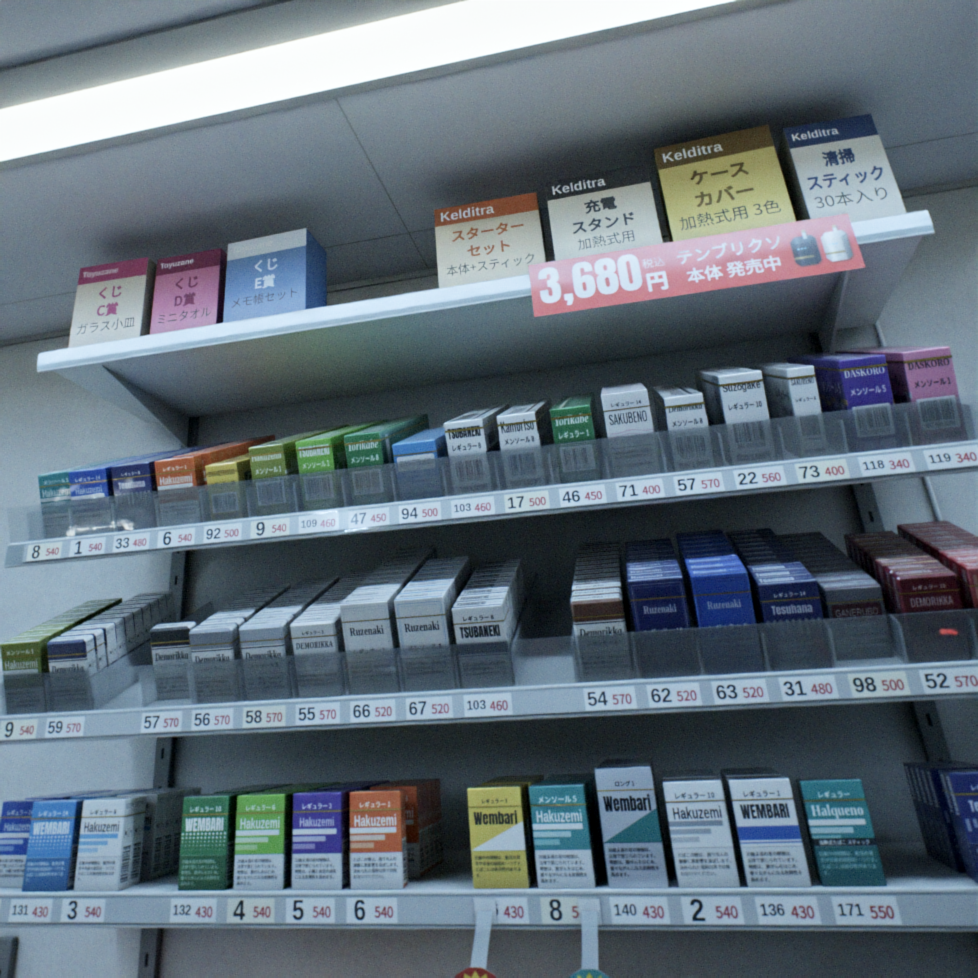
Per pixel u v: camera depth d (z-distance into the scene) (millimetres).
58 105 1043
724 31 1022
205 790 1252
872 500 1171
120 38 988
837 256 1012
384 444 1057
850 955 989
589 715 877
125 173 1226
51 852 973
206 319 1267
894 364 951
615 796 854
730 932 1026
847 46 1055
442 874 943
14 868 1002
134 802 990
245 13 954
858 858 787
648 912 792
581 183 1179
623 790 854
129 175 1231
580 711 878
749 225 1087
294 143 1181
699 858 814
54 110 1044
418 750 1200
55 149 1147
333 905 861
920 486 1178
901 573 846
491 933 1087
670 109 1150
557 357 1331
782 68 1086
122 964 1182
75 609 1190
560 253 1142
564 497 975
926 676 814
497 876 851
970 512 1148
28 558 1122
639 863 825
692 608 952
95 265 1462
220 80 1002
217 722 969
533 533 1287
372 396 1454
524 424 1006
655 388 1190
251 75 996
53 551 1117
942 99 1157
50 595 1452
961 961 962
